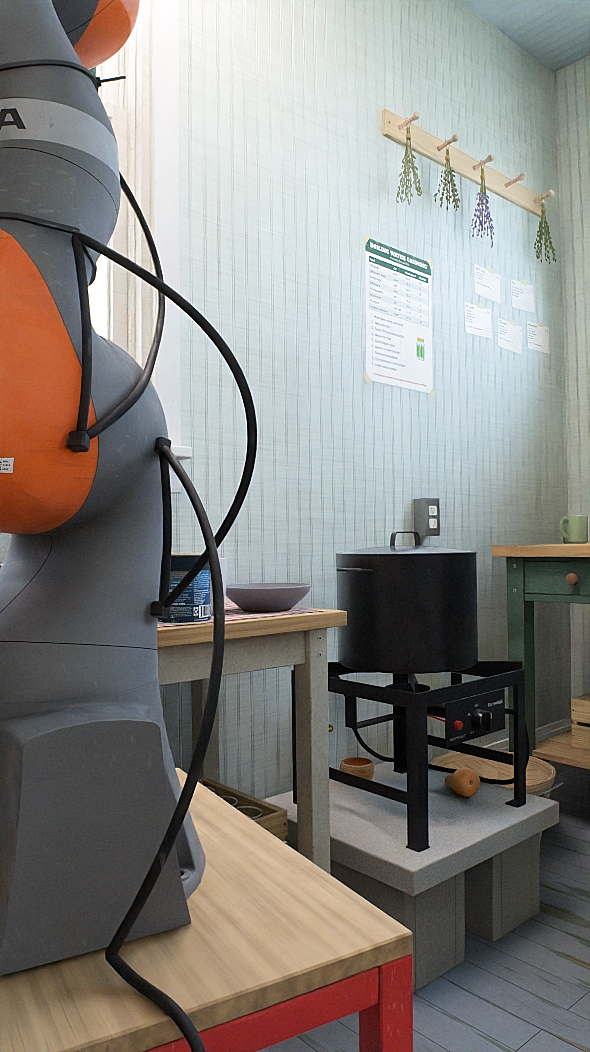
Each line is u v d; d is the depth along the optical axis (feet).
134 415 1.810
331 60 6.681
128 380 1.820
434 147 7.571
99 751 1.532
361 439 6.814
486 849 4.863
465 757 7.233
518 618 7.343
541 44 8.813
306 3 6.490
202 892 1.803
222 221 5.828
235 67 5.945
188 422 5.580
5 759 1.579
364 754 6.747
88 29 2.063
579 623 9.144
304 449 6.347
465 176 7.951
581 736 7.390
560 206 9.322
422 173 7.510
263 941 1.572
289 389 6.251
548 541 8.929
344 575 5.326
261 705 5.976
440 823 5.114
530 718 7.344
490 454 8.165
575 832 7.054
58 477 1.653
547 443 8.969
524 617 7.305
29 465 1.590
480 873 5.209
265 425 6.071
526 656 7.316
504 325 8.410
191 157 5.645
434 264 7.596
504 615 8.274
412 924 4.555
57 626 1.724
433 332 7.554
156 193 5.366
